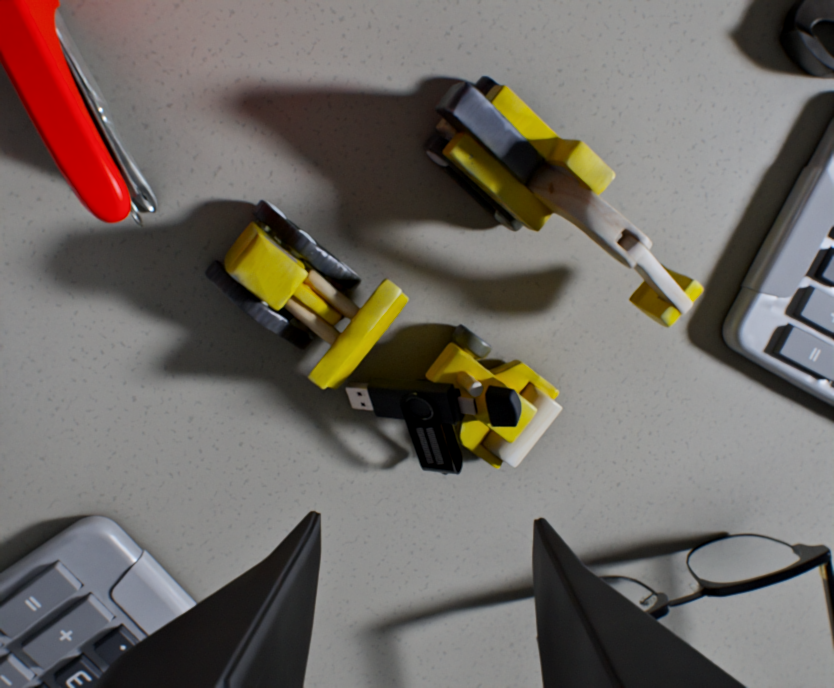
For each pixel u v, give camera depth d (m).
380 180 0.304
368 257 0.310
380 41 0.293
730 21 0.316
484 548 0.349
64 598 0.302
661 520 0.363
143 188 0.280
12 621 0.301
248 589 0.140
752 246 0.340
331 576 0.338
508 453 0.319
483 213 0.315
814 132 0.333
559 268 0.326
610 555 0.362
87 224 0.288
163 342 0.303
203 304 0.302
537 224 0.288
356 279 0.297
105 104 0.266
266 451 0.320
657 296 0.304
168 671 0.113
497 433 0.298
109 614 0.310
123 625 0.313
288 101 0.292
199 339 0.305
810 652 0.397
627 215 0.326
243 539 0.327
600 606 0.135
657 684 0.112
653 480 0.357
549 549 0.160
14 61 0.203
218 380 0.310
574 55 0.307
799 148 0.334
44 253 0.288
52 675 0.312
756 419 0.360
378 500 0.334
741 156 0.330
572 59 0.307
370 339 0.303
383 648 0.351
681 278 0.298
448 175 0.308
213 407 0.312
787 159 0.334
